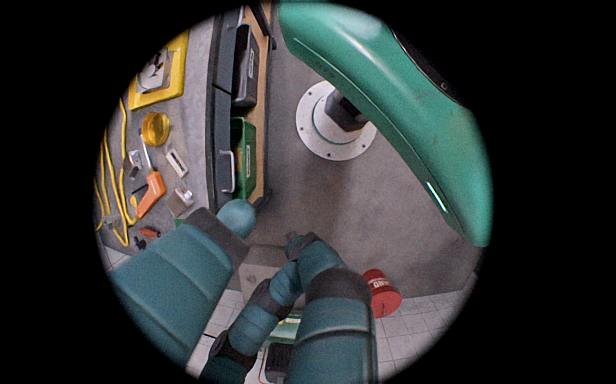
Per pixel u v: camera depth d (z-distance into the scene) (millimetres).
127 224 420
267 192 1066
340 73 109
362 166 1076
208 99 310
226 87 411
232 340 63
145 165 354
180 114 312
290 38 108
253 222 72
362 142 988
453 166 98
